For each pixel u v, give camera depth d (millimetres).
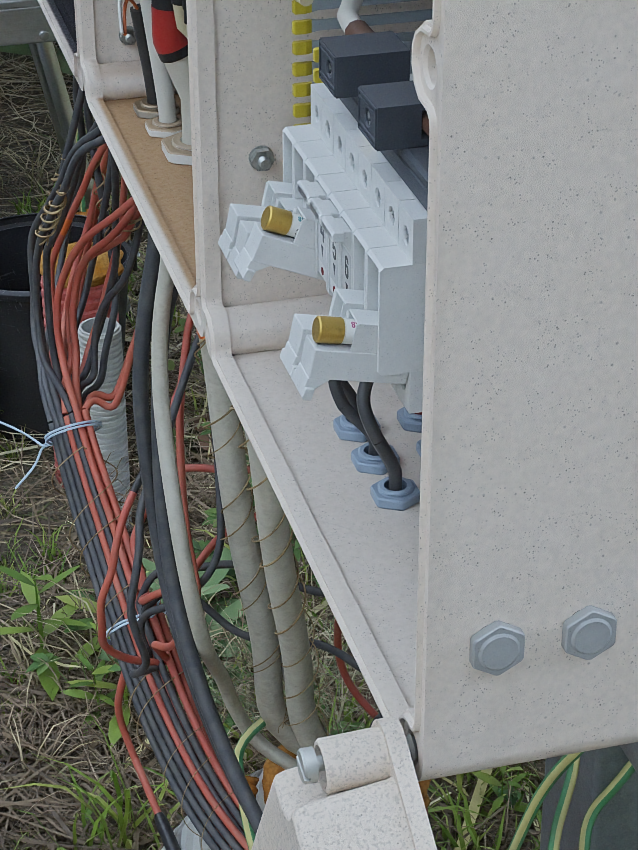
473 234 635
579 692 738
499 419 671
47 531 2457
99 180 1686
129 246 2631
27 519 2453
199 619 1372
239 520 1384
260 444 943
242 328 1017
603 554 710
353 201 809
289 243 846
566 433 681
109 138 1262
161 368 1338
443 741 732
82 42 1318
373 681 790
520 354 661
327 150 854
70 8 1481
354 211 800
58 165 3271
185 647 1400
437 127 618
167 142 1246
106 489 1616
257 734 1514
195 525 2455
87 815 1947
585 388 674
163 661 1567
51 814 1959
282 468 925
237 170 996
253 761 2018
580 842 1320
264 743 1515
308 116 992
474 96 612
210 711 1399
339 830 721
